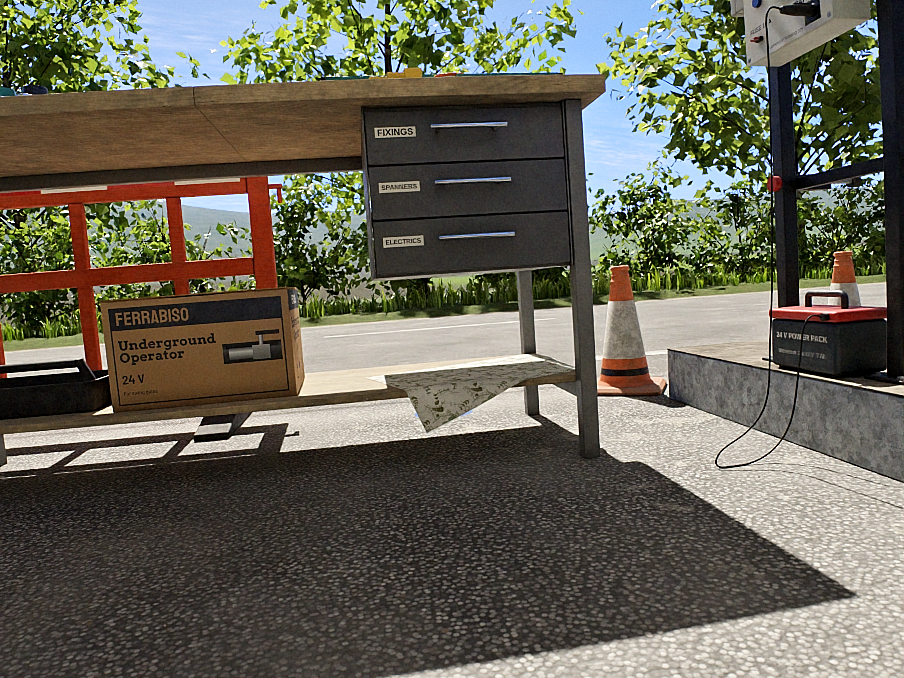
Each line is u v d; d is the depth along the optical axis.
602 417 1.886
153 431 2.141
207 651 0.766
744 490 1.187
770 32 1.417
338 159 1.846
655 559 0.933
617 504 1.169
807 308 1.450
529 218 1.412
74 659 0.759
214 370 1.433
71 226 2.028
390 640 0.768
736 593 0.814
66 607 0.897
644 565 0.916
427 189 1.375
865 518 1.009
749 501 1.129
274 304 1.446
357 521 1.179
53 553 1.105
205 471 1.594
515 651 0.726
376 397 1.432
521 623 0.786
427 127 1.364
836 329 1.319
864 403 1.232
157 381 1.412
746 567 0.882
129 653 0.768
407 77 1.380
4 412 1.404
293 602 0.880
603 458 1.468
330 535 1.119
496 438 1.729
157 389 1.414
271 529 1.166
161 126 1.370
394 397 1.438
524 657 0.713
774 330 1.523
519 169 1.400
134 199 2.053
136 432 2.143
